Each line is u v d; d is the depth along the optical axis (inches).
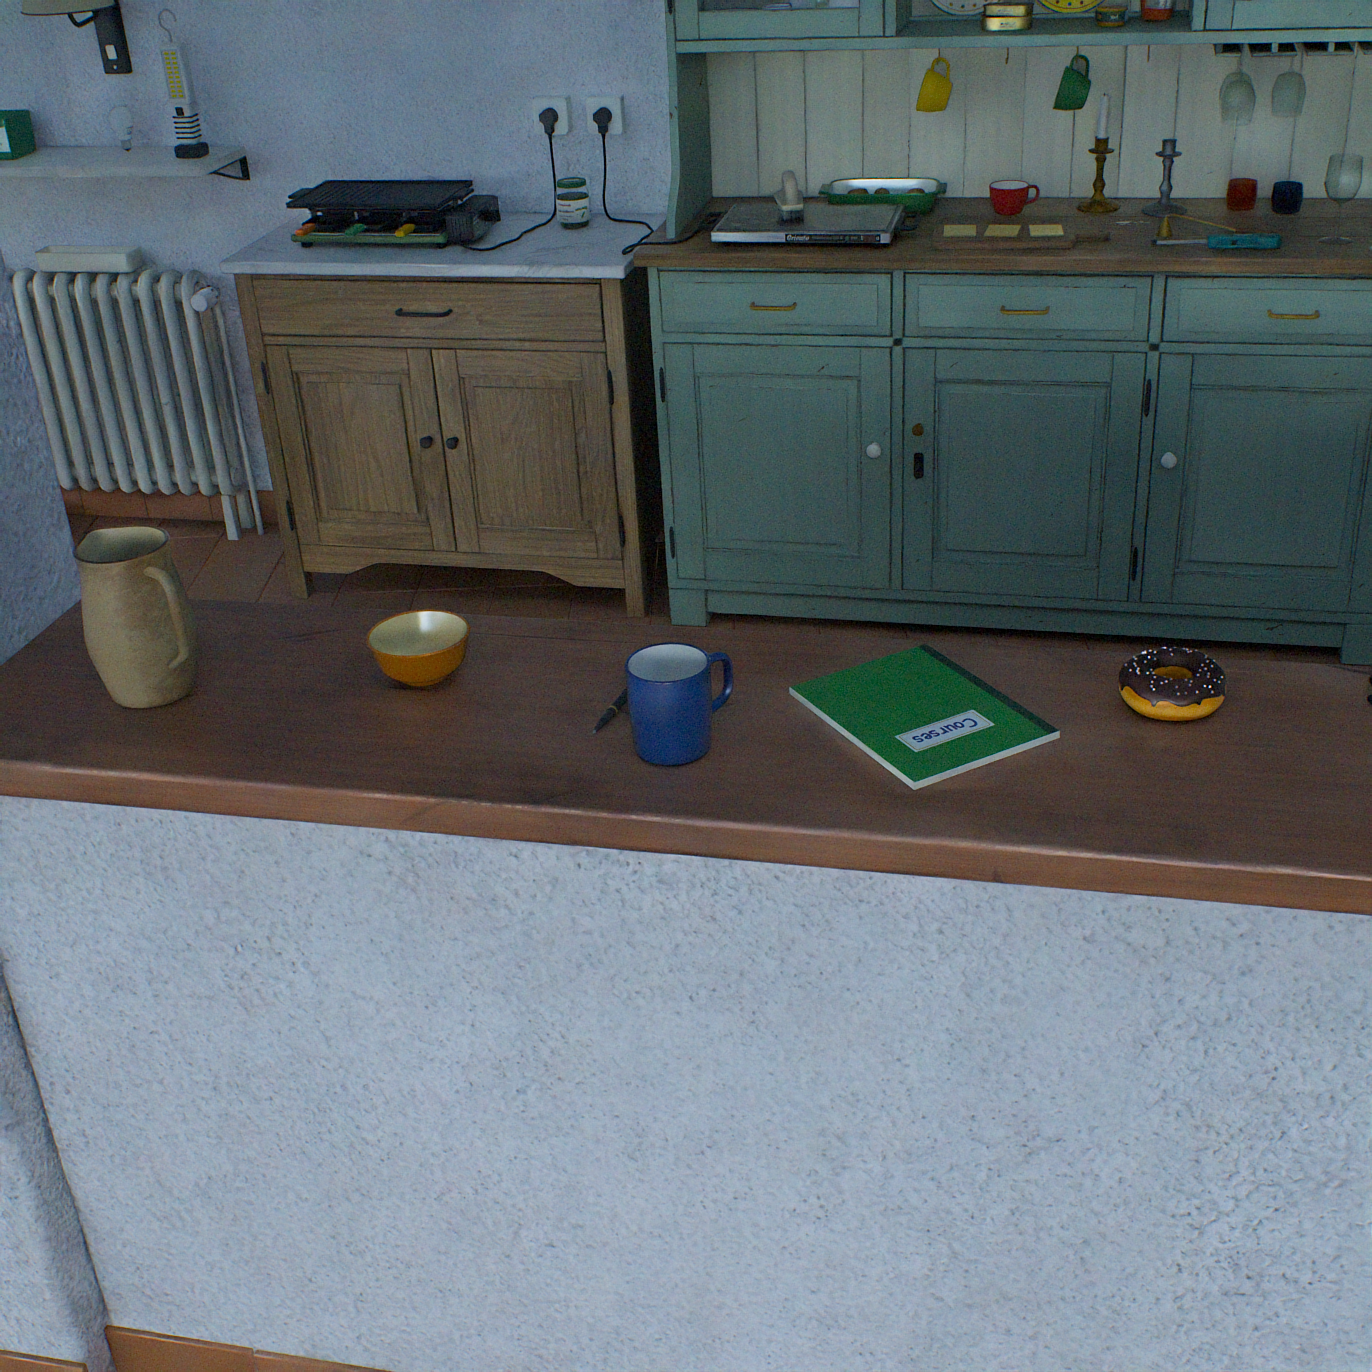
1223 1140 65.77
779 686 69.85
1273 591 146.36
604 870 66.15
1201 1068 64.36
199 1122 78.35
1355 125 144.05
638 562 160.01
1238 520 144.19
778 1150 71.18
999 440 145.47
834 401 147.07
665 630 74.76
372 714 69.53
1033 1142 67.92
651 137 158.61
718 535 155.67
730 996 67.78
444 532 163.11
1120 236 139.91
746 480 152.44
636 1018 69.43
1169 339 138.04
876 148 153.65
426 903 68.97
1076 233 139.01
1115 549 147.69
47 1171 81.44
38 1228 81.35
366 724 68.84
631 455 154.91
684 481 153.66
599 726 67.27
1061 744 64.80
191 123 161.70
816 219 144.05
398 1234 79.02
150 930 73.15
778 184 157.14
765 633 74.03
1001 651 71.51
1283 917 60.43
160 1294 85.15
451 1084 73.58
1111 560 148.25
